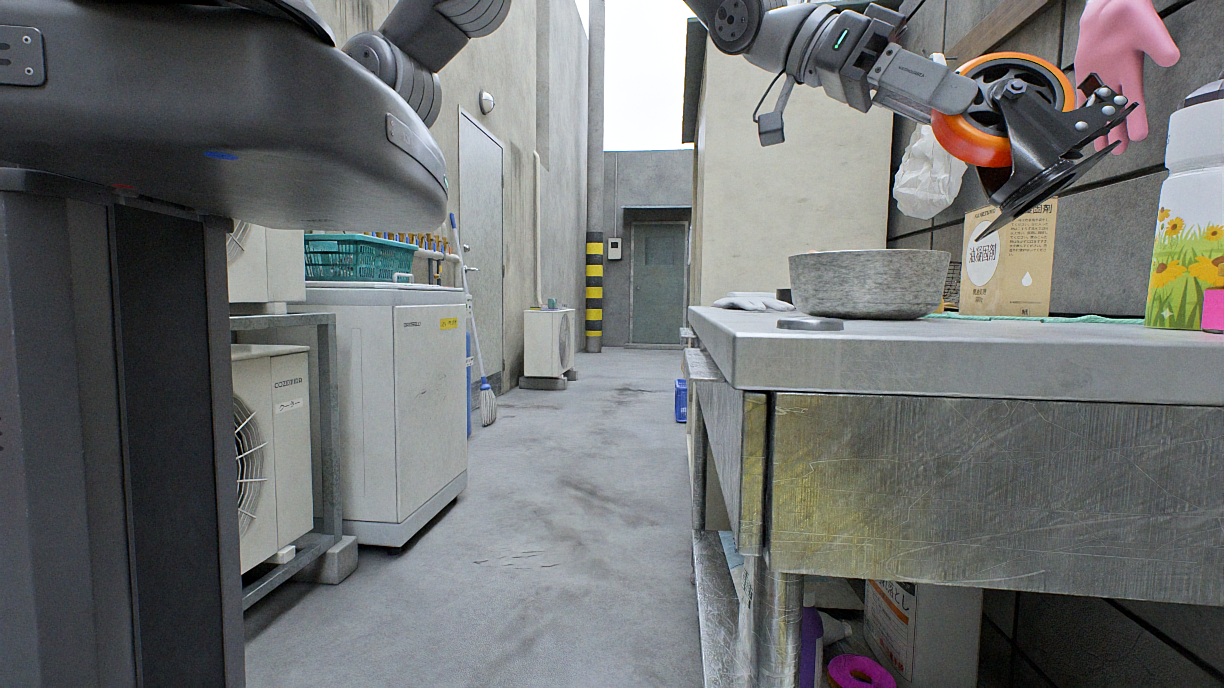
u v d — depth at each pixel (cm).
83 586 40.8
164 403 49.0
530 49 493.9
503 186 420.7
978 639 83.6
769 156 151.1
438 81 69.4
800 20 49.0
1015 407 33.7
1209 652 60.2
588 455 270.4
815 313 64.6
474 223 365.8
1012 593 94.8
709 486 160.8
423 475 174.1
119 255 43.7
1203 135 43.7
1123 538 33.5
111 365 43.0
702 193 167.8
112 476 43.1
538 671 114.2
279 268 131.8
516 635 126.2
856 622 105.4
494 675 112.8
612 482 231.4
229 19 28.8
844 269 59.5
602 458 265.7
